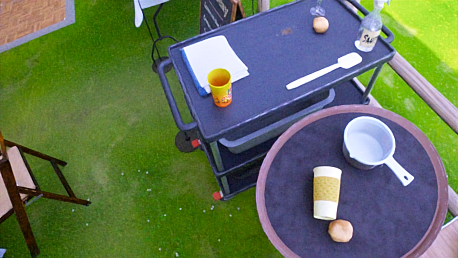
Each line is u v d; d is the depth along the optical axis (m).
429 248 0.779
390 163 0.820
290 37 1.183
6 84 2.443
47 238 1.592
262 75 1.075
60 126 2.099
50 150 1.975
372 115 1.030
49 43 2.733
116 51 2.544
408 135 0.964
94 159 1.888
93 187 1.780
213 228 1.574
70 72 2.445
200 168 1.807
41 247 1.561
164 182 1.769
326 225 0.819
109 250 1.533
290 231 0.821
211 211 1.617
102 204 1.706
